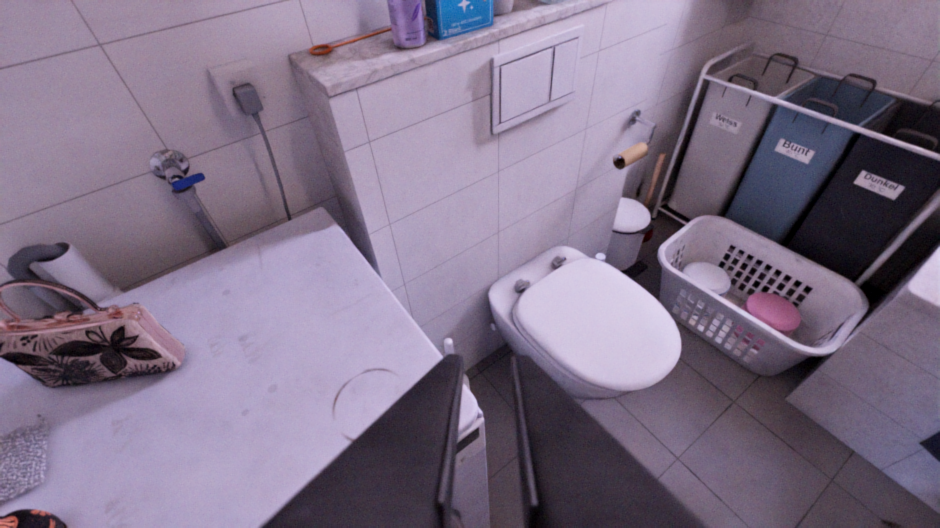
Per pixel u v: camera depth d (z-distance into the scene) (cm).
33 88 59.9
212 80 72.0
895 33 133.5
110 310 54.9
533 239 130.3
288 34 74.8
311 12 74.9
